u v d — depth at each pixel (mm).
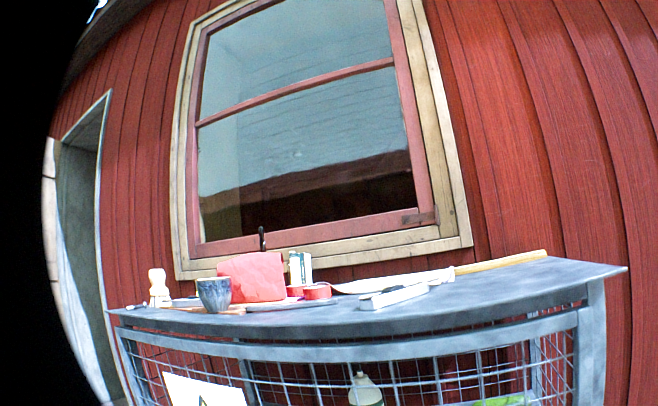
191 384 376
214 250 931
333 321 340
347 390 773
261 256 555
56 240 1224
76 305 1302
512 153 818
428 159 846
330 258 844
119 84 1190
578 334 302
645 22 780
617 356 698
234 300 536
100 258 1069
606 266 338
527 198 799
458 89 854
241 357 362
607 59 796
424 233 826
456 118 852
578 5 829
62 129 1373
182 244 954
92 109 1223
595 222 760
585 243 759
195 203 982
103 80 1257
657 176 735
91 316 1431
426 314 325
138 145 1073
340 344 355
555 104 812
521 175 808
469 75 854
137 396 397
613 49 795
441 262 817
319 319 357
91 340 1349
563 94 810
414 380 790
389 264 837
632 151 758
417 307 360
